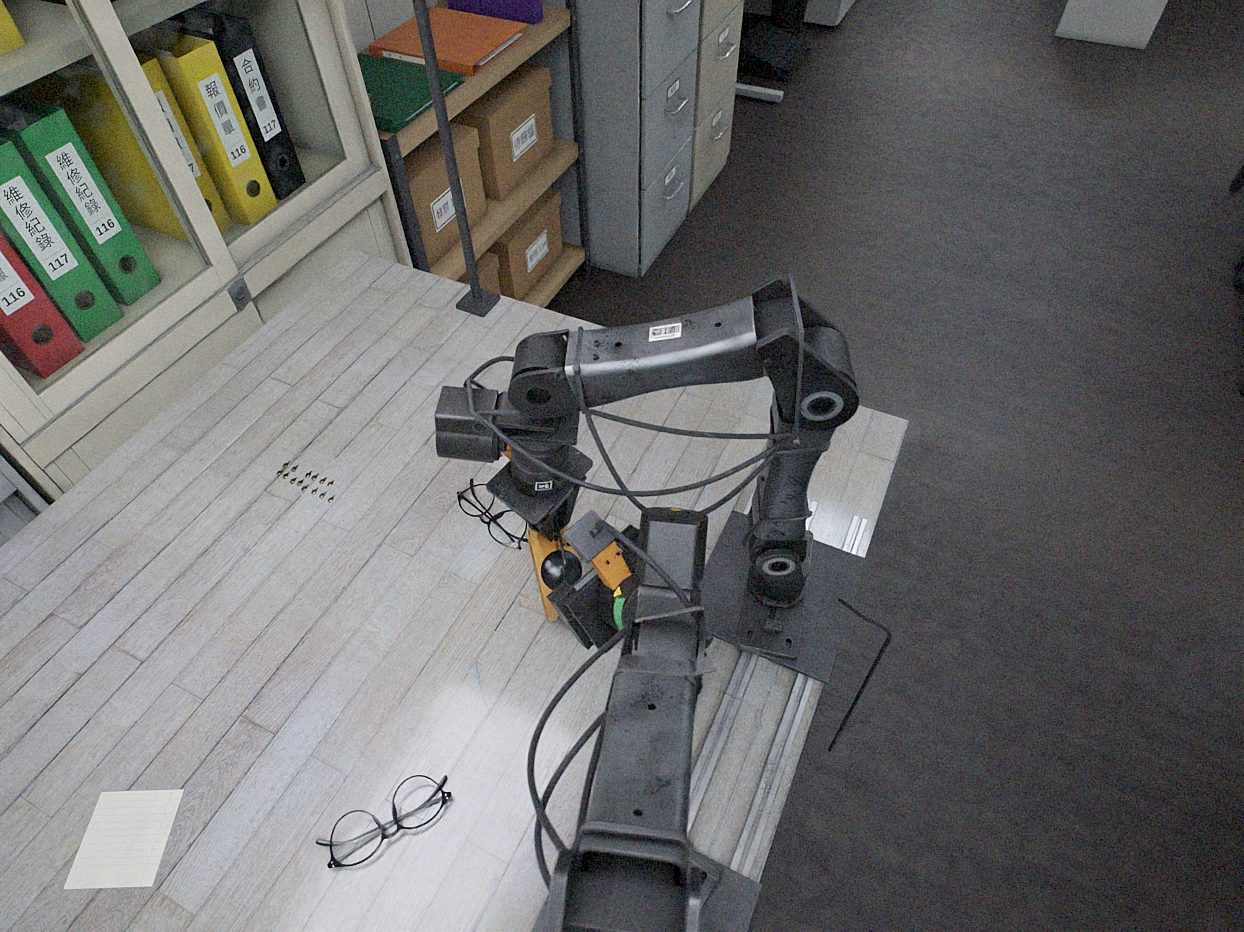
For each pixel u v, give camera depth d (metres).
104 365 1.216
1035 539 2.092
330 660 0.962
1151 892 1.542
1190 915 1.515
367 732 0.902
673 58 2.455
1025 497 2.185
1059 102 3.722
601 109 2.438
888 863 1.583
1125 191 3.204
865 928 1.509
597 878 0.421
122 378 1.246
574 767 0.872
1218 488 2.195
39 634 0.991
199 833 0.833
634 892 0.414
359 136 1.585
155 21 1.167
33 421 1.142
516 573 1.040
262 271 1.437
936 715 1.782
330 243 1.607
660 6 2.244
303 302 1.426
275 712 0.919
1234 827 1.617
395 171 1.713
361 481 1.147
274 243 1.465
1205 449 2.290
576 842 0.474
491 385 1.276
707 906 0.758
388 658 0.962
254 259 1.432
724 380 0.670
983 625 1.928
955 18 4.402
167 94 1.300
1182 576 2.011
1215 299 2.740
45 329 1.286
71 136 1.174
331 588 1.029
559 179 2.704
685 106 2.689
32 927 0.778
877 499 1.111
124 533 1.093
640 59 2.283
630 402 1.245
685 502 1.113
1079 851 1.592
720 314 0.669
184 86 1.300
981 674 1.845
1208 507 2.153
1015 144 3.469
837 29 4.327
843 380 0.651
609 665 0.952
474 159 2.092
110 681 0.948
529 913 0.779
